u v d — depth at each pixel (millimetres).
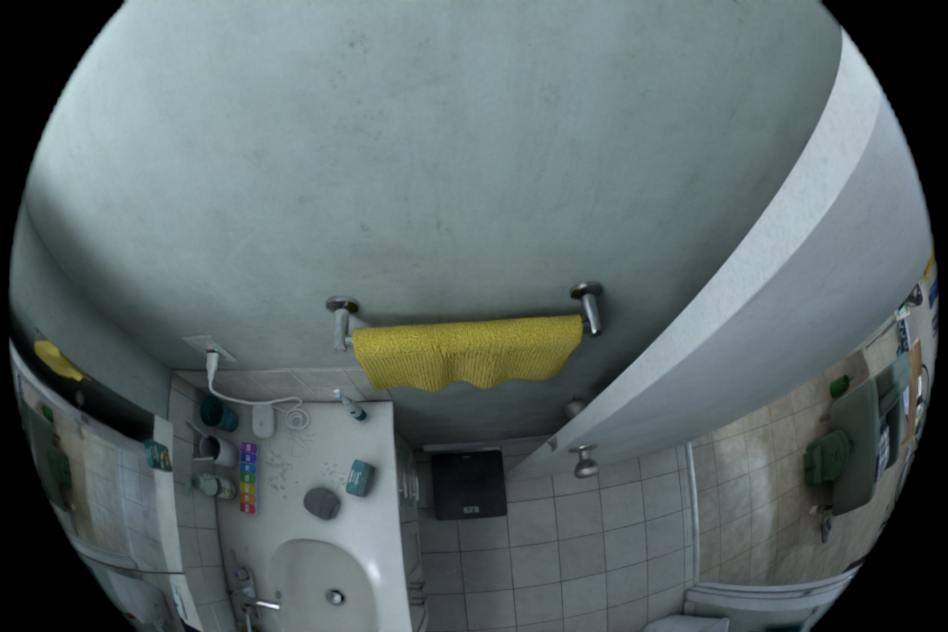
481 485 1627
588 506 1606
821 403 1774
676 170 361
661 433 894
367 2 198
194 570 583
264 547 770
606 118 306
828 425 1702
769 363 440
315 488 822
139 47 148
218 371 747
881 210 134
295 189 350
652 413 567
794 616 492
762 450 1679
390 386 649
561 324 528
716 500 1581
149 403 628
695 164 352
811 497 1501
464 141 326
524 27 228
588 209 416
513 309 608
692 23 205
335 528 814
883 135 74
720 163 347
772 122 283
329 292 522
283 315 566
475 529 1562
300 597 815
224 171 310
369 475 842
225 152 290
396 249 454
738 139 313
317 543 880
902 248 184
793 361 483
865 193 122
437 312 597
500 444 1682
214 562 689
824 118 118
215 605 589
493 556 1507
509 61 256
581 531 1555
